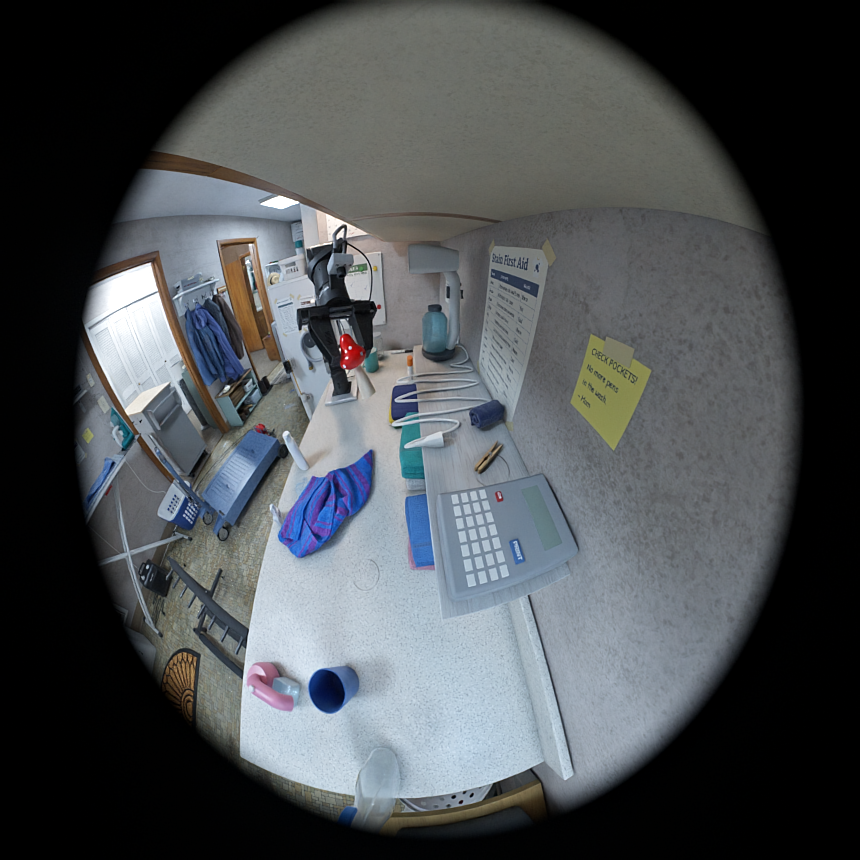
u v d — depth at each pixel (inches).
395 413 27.48
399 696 7.70
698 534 2.17
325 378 51.35
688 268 2.15
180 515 29.11
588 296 6.21
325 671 7.16
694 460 2.64
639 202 2.64
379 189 5.98
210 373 53.62
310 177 3.57
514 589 7.28
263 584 11.53
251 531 40.87
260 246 81.67
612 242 4.40
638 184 2.01
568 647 6.32
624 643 3.43
